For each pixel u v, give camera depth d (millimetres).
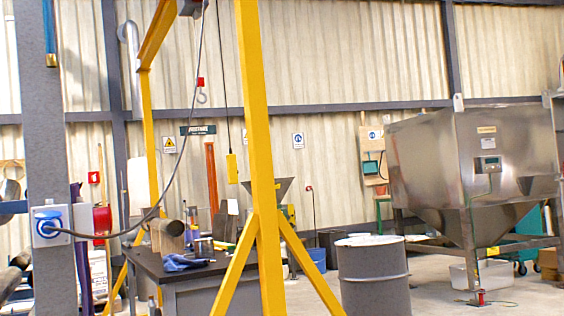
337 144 7878
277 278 1924
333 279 6392
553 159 4973
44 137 1375
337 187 7849
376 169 7875
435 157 4870
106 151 6707
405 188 5340
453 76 8583
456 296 4956
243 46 1956
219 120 7236
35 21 1390
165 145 6942
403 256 3491
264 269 1913
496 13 9159
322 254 6853
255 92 1952
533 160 4882
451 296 4974
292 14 7766
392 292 3388
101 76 6768
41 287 1345
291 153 7583
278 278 1926
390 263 3400
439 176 4838
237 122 7327
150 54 4231
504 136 4788
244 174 7302
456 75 8606
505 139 4789
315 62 7882
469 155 4631
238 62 7445
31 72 1377
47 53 1365
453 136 4631
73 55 6631
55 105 1391
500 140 4768
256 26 1975
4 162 6244
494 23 9137
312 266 1994
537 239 4900
